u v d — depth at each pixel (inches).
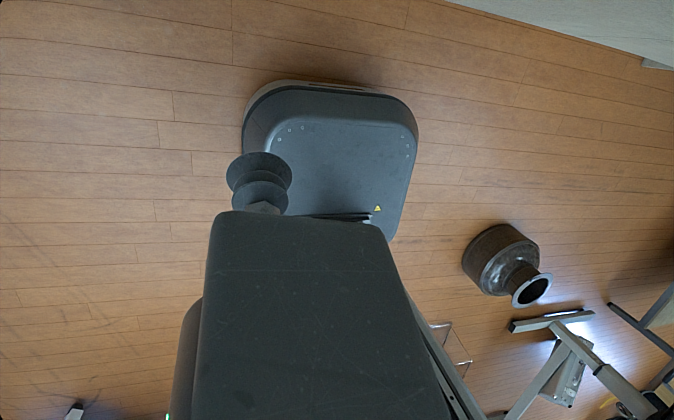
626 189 56.62
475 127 40.43
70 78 26.26
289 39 29.46
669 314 71.32
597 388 114.49
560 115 43.40
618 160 51.85
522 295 48.77
